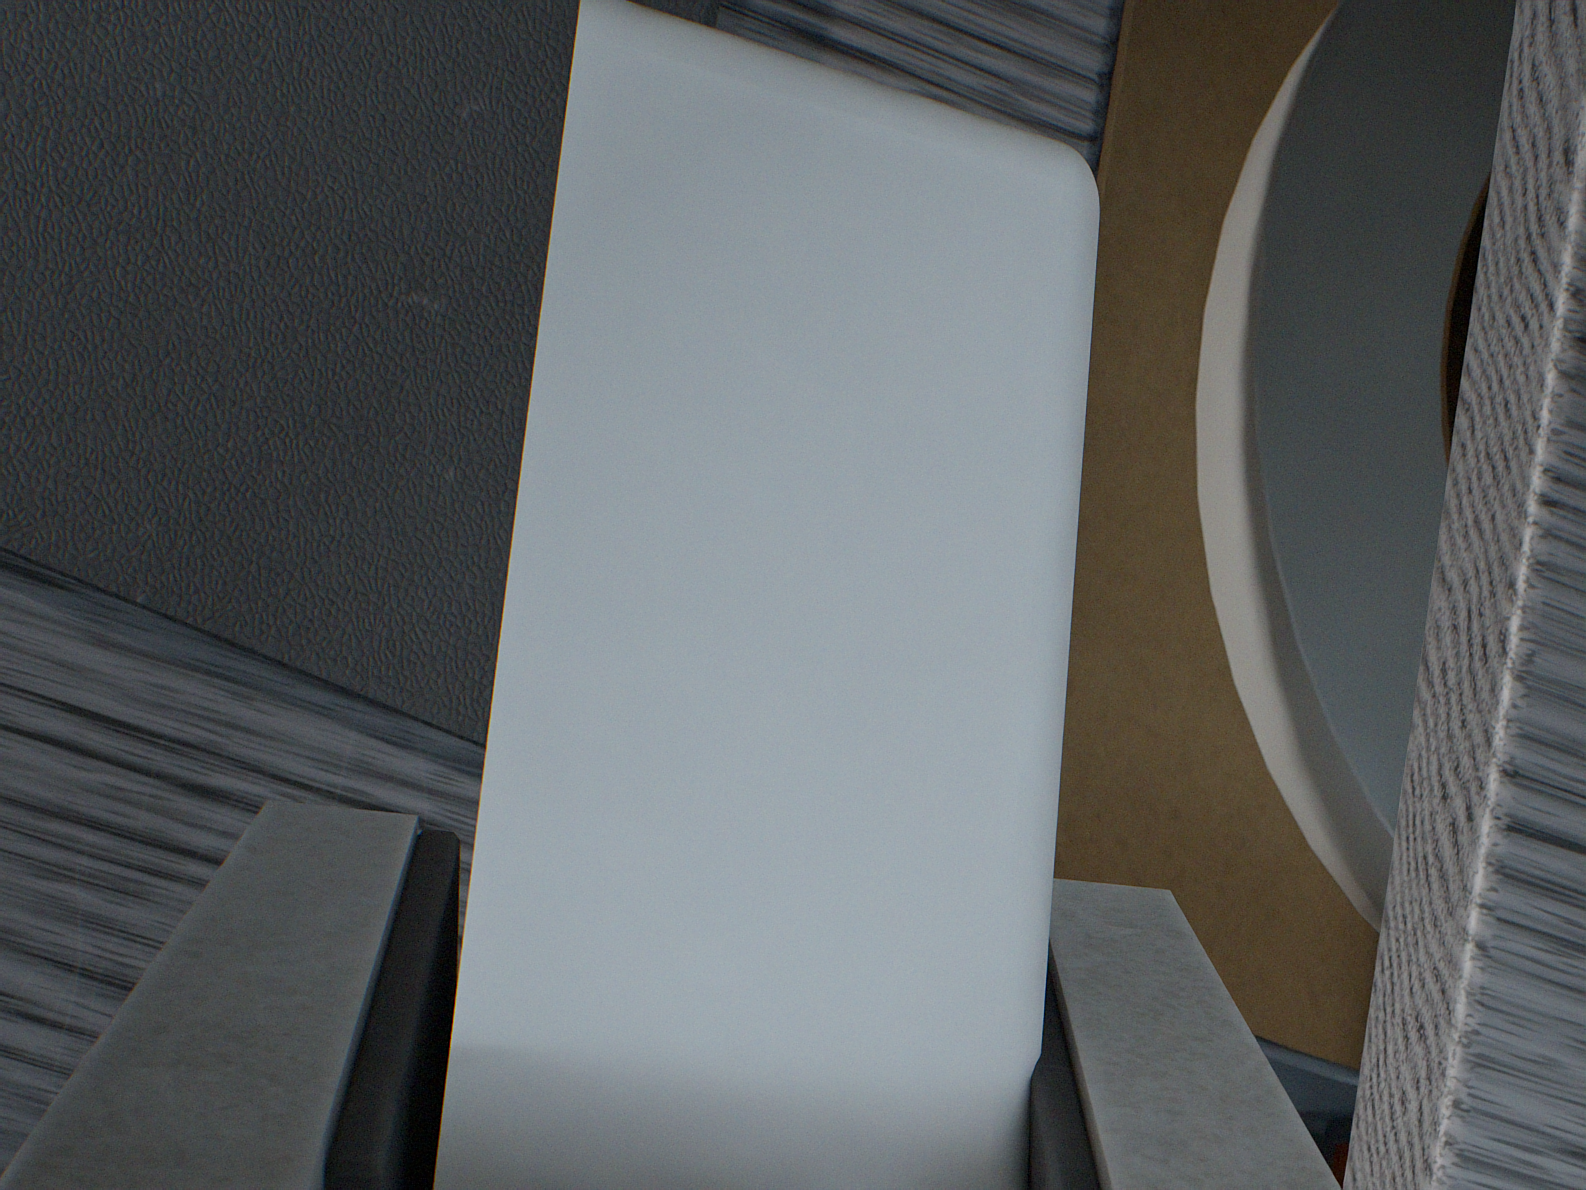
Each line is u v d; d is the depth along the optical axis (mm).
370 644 326
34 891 317
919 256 122
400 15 328
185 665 323
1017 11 356
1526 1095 268
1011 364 123
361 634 326
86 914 319
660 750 114
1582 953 270
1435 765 284
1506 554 273
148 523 318
